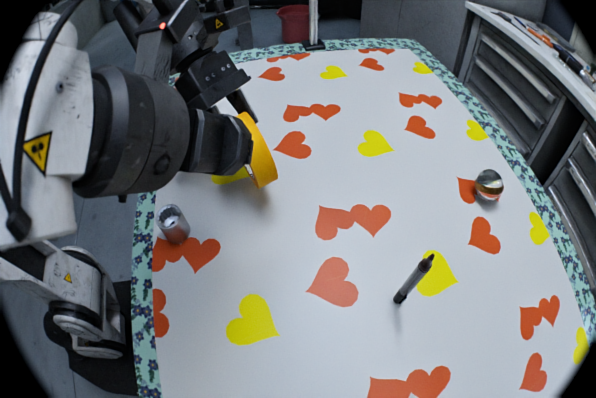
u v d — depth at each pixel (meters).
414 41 0.873
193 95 0.371
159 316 0.370
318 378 0.326
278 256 0.429
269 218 0.468
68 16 0.072
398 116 0.613
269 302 0.389
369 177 0.513
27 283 0.343
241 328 0.366
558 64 0.525
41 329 0.920
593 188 0.487
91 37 3.494
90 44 3.242
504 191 0.491
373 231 0.450
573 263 0.384
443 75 0.738
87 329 0.463
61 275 0.430
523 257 0.406
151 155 0.168
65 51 0.097
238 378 0.324
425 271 0.291
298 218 0.467
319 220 0.464
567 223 0.584
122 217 1.343
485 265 0.405
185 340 0.352
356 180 0.509
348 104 0.636
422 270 0.291
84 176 0.138
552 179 0.656
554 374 0.267
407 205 0.477
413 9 1.155
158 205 0.485
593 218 0.490
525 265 0.396
